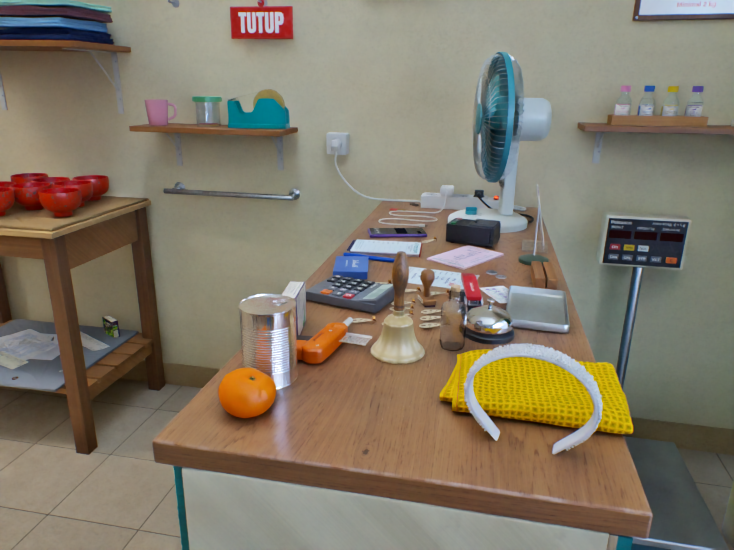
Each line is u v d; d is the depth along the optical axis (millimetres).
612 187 1883
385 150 1998
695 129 1650
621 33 1745
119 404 2334
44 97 2204
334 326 910
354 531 637
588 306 2020
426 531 617
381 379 799
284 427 685
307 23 1922
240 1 1945
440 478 600
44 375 2040
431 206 1903
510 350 626
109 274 2391
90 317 2478
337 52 1931
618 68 1775
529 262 1314
